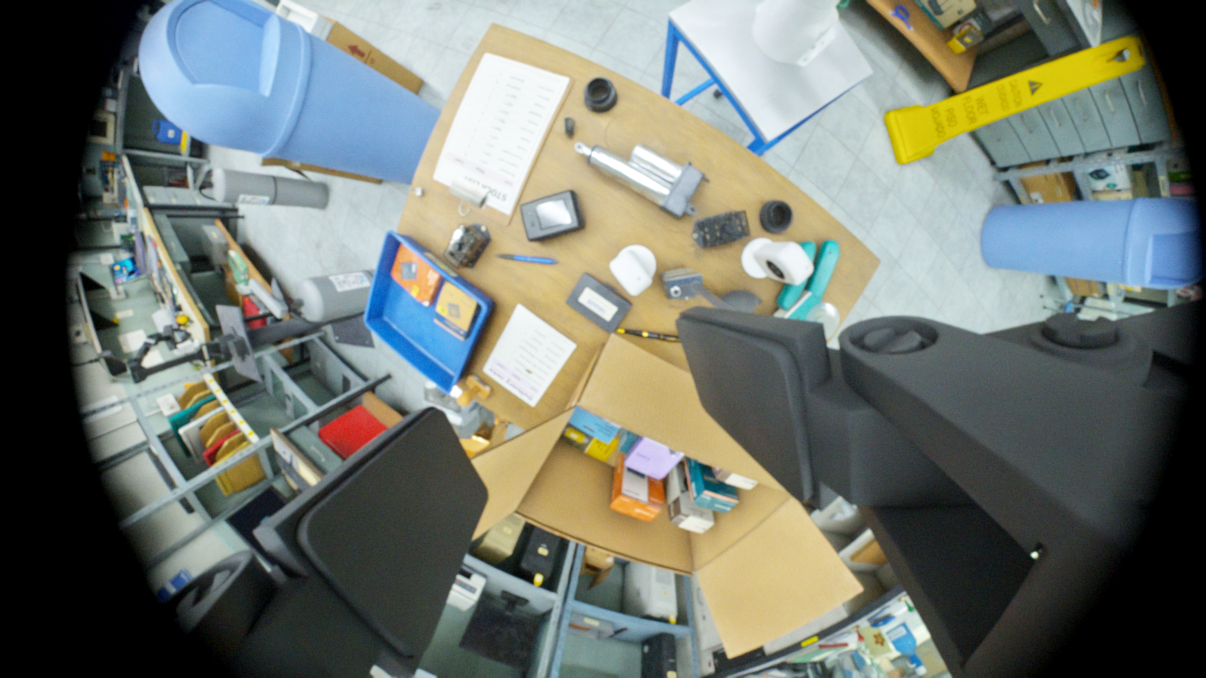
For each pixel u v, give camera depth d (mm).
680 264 436
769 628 216
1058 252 606
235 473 531
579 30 958
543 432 245
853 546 748
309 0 854
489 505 240
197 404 503
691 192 370
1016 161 763
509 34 361
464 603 767
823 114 982
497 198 423
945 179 983
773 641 682
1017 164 803
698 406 362
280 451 679
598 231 431
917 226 1053
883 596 512
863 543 739
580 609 918
